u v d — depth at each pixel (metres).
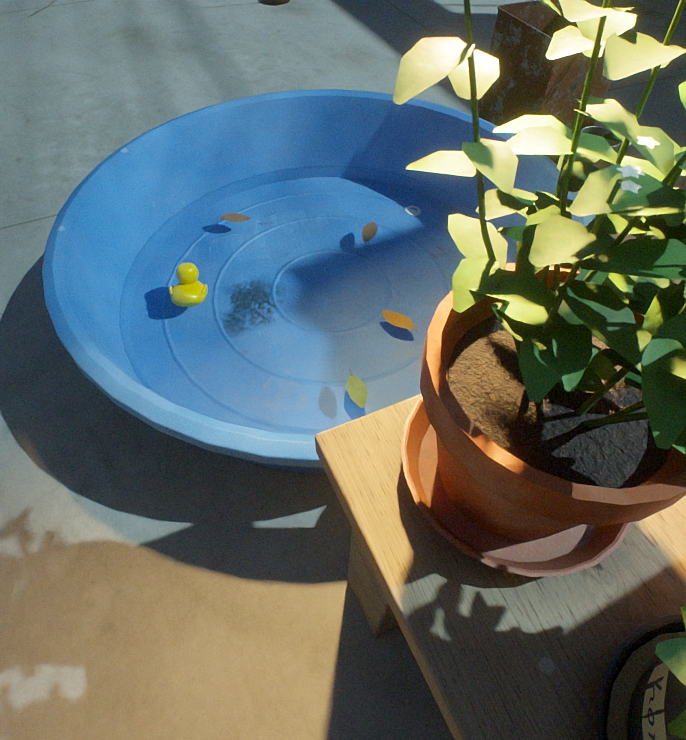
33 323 1.033
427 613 0.339
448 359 0.324
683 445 0.237
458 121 1.143
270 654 0.682
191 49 1.863
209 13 2.089
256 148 1.230
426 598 0.345
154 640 0.690
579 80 1.222
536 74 1.199
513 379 0.312
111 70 1.748
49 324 1.032
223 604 0.719
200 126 1.132
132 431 0.885
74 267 0.854
